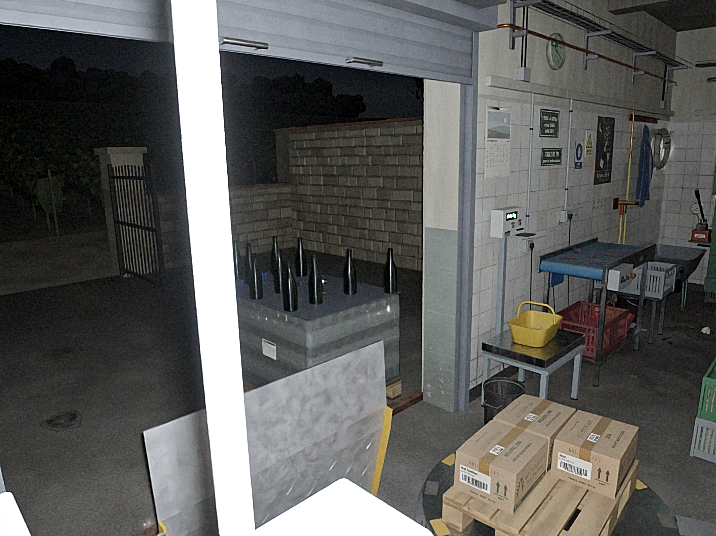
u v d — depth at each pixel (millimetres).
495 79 3016
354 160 7799
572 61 3808
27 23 1313
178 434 1487
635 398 3393
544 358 2967
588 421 2354
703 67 5447
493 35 3016
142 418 3273
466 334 3095
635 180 5193
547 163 3715
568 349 3158
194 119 227
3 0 1281
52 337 4806
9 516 424
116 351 4434
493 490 2060
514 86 3179
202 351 253
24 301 6073
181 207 7709
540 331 3074
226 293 247
